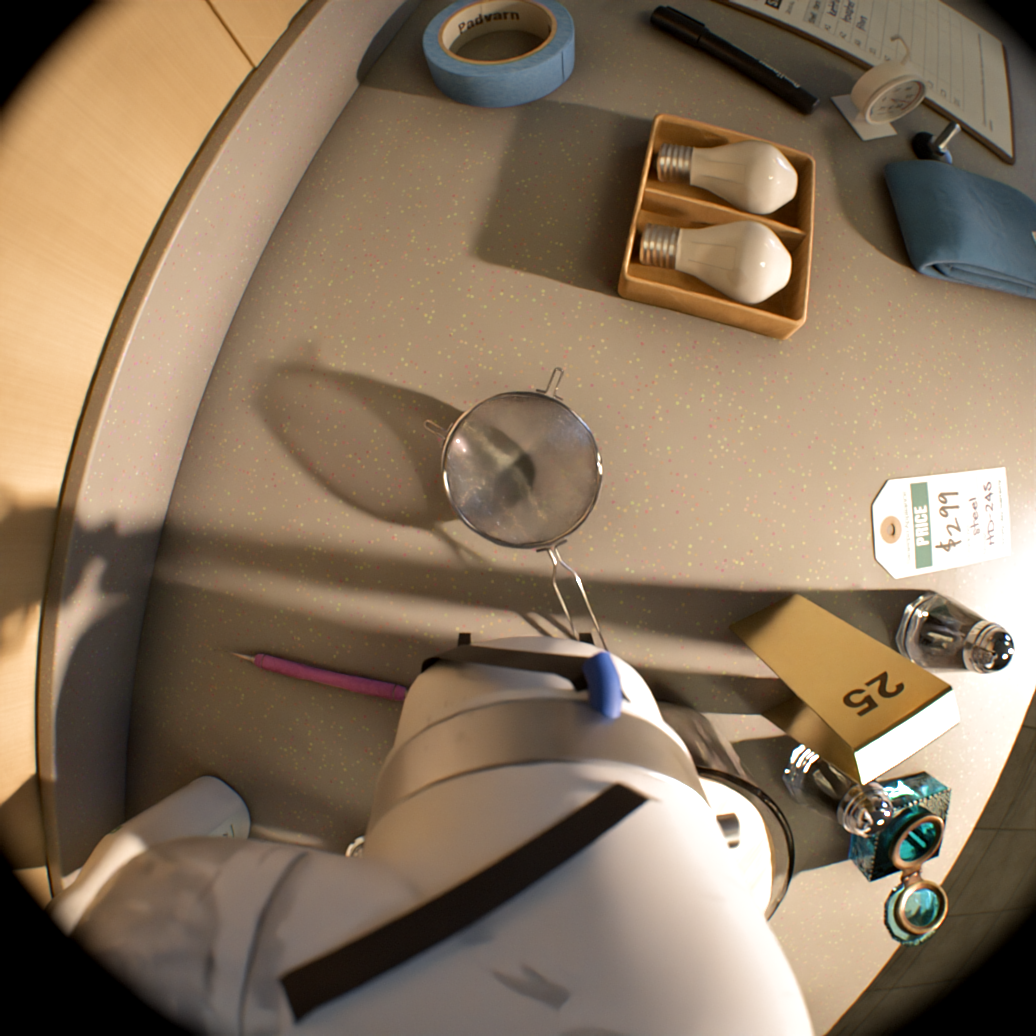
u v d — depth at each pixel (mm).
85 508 254
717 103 337
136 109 199
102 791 293
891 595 308
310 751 320
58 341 219
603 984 50
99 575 277
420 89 350
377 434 332
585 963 54
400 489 329
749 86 337
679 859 75
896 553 309
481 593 322
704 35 325
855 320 321
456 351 333
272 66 262
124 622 310
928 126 329
